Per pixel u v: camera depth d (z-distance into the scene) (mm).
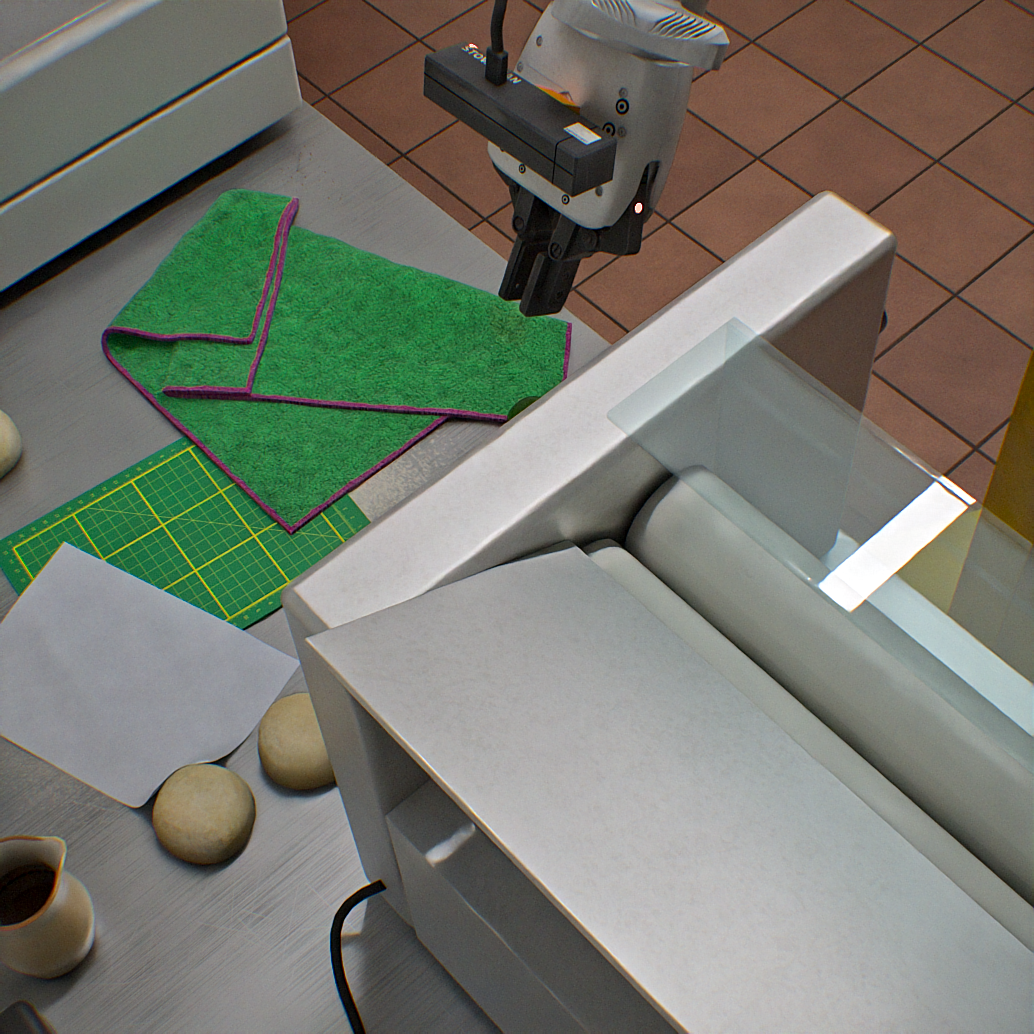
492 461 795
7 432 1243
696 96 2757
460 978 980
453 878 844
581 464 792
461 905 849
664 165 901
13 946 977
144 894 1057
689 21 821
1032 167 2633
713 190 2630
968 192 2605
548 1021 853
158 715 1130
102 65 1263
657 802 685
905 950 662
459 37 2869
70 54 1235
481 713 693
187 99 1347
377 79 2814
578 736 701
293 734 1074
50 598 1184
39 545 1212
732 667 784
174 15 1282
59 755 1115
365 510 1222
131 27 1260
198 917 1046
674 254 2552
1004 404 2360
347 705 779
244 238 1358
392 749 823
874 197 2606
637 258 2550
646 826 671
